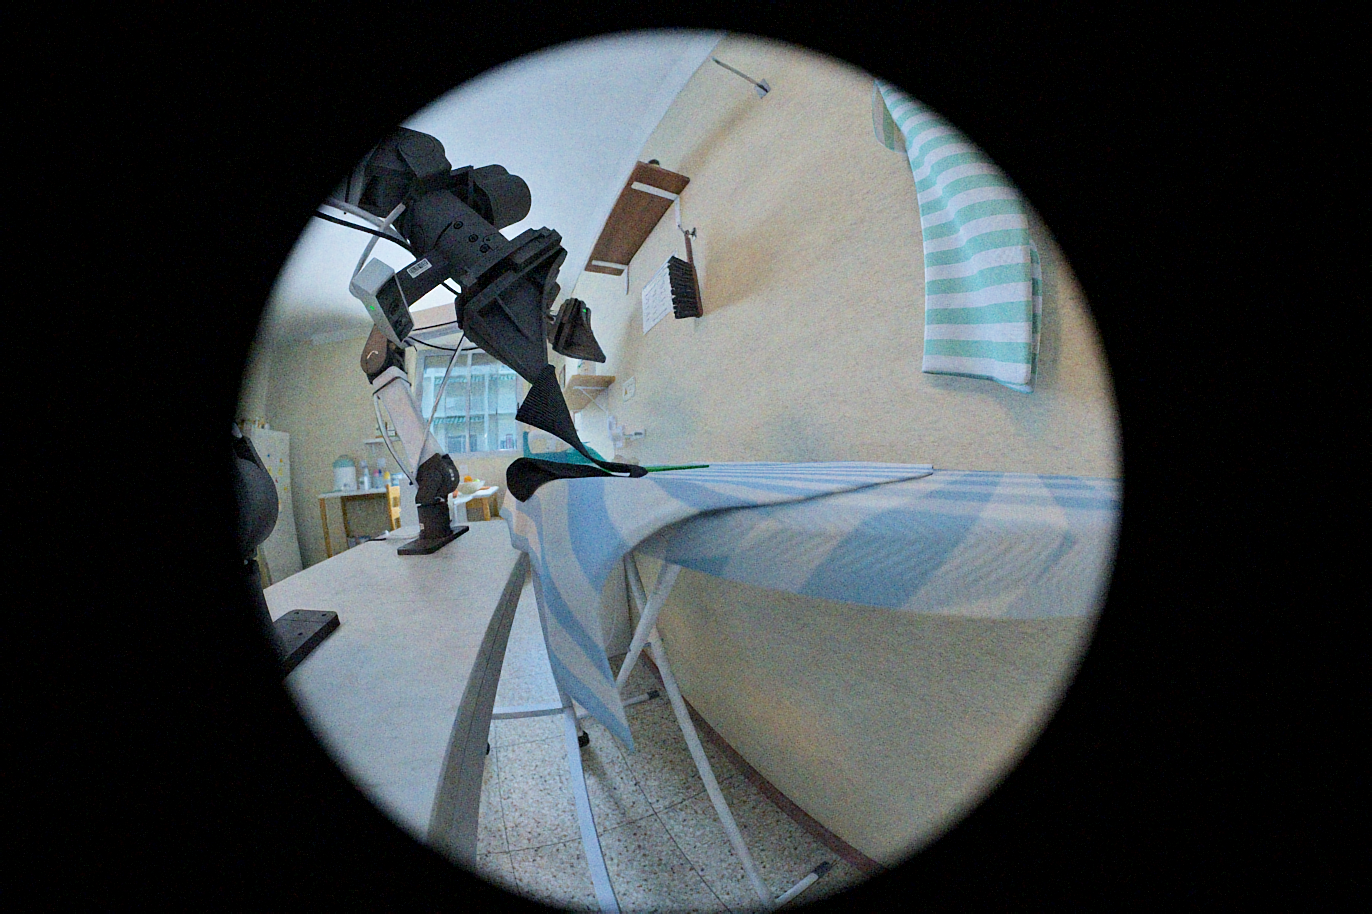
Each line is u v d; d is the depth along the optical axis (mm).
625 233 875
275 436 1172
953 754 198
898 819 223
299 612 120
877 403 346
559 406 215
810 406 446
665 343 848
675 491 113
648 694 980
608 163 1029
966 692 215
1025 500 56
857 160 260
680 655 912
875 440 355
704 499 97
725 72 391
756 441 562
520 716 654
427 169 109
